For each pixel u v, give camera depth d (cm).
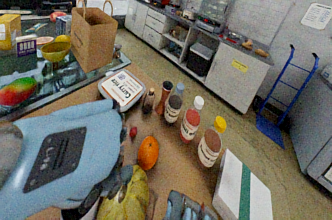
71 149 11.9
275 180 95.7
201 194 28.5
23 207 8.9
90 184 12.3
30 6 88.2
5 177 8.4
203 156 32.0
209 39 207.0
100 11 65.8
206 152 31.4
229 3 150.2
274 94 159.3
